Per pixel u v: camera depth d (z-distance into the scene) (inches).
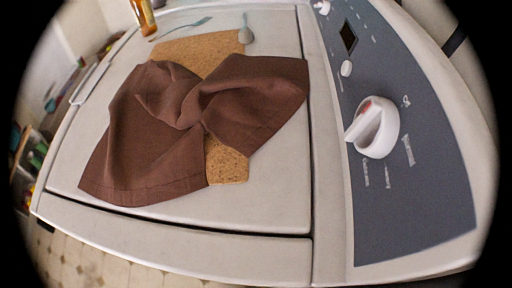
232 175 10.69
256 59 15.20
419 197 5.20
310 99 13.16
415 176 5.55
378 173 7.58
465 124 3.72
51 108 59.02
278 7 20.80
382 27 7.58
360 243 7.70
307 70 14.40
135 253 9.03
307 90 13.26
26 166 51.57
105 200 10.36
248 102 12.57
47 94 63.17
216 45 16.64
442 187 4.32
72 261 40.22
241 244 9.19
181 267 8.73
